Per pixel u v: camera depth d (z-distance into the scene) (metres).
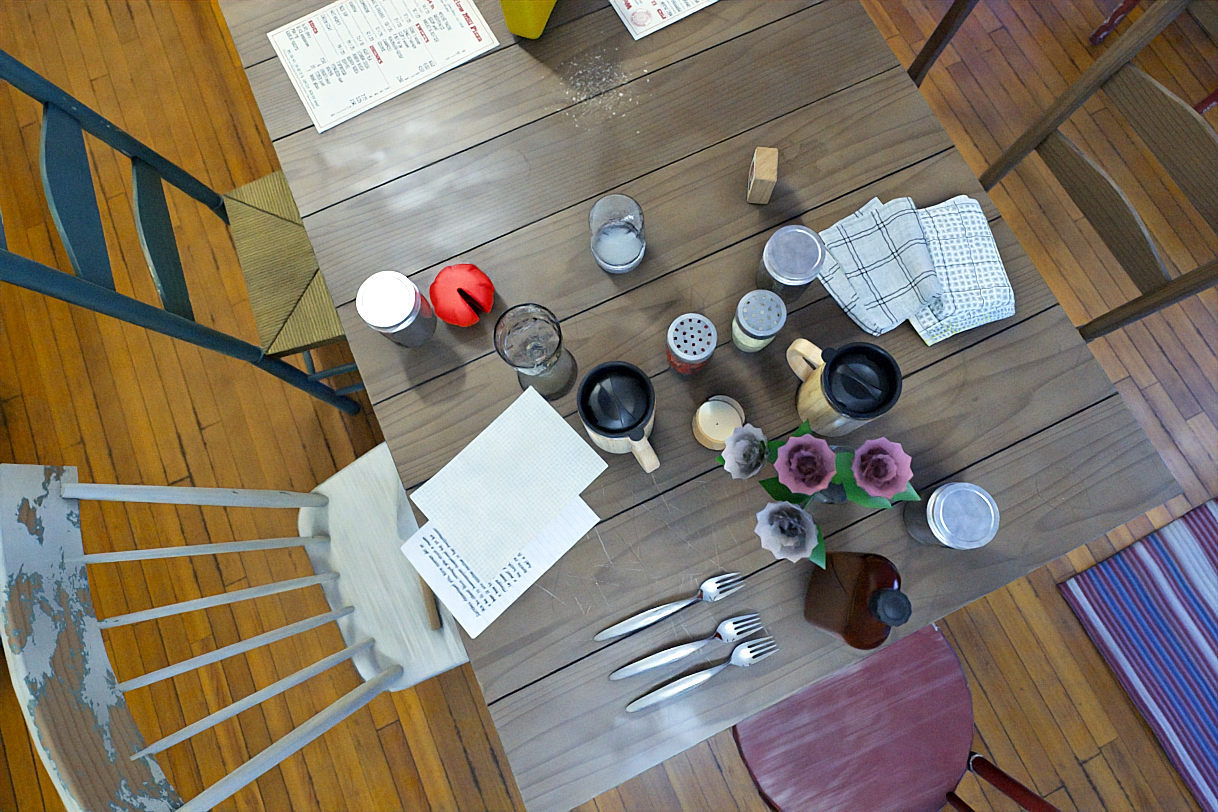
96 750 0.597
